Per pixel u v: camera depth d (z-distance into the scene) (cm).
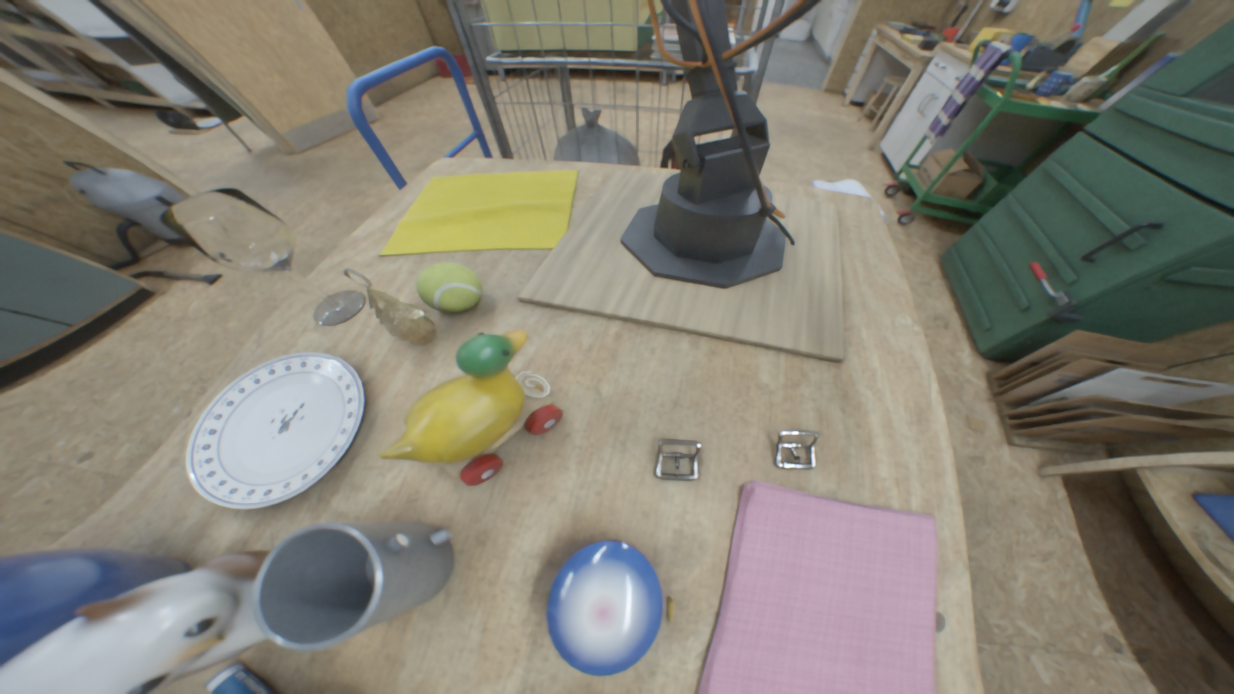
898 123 211.7
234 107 209.4
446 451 21.4
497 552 24.6
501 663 20.5
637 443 29.5
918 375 33.6
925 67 183.2
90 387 121.3
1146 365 97.2
